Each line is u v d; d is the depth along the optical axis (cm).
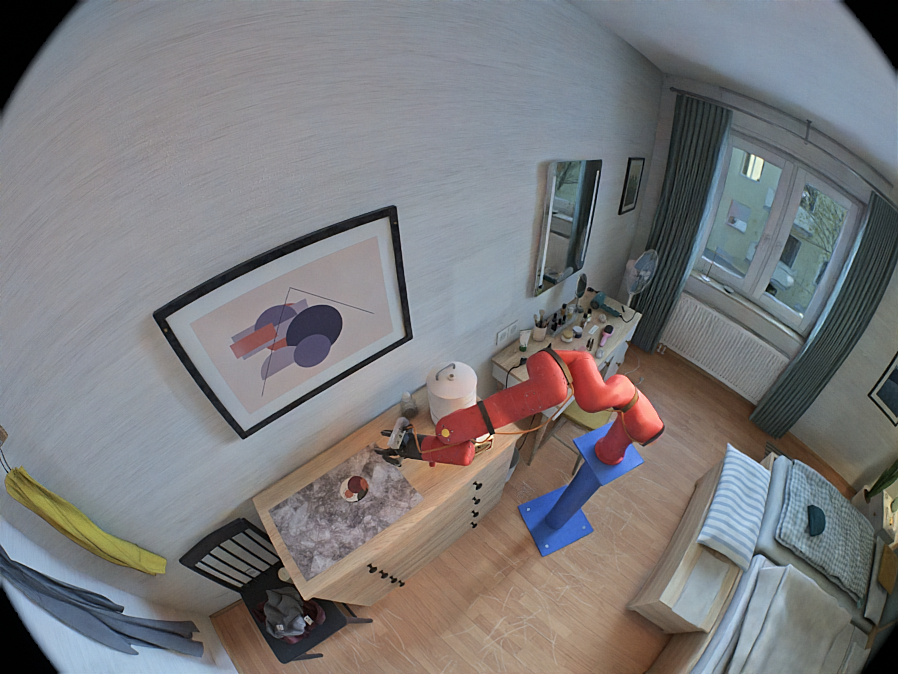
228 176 49.1
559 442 211.2
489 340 159.9
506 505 179.1
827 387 142.3
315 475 104.5
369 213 78.4
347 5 39.6
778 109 92.4
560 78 94.8
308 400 97.6
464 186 97.4
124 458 51.9
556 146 116.8
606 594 131.3
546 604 131.8
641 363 265.9
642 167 189.1
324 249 75.0
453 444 75.3
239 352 70.6
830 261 117.8
